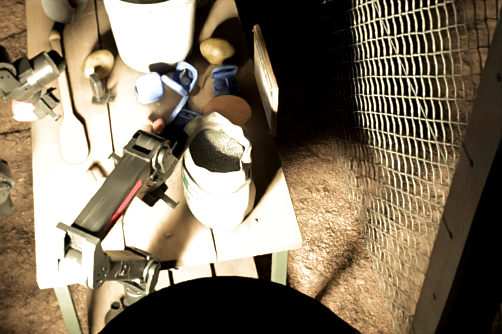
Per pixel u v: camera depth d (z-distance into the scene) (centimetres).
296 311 100.8
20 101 180.8
